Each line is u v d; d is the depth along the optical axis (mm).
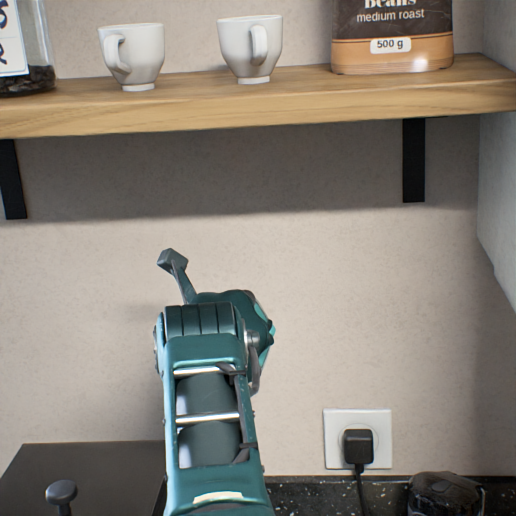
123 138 901
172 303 965
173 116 686
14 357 1008
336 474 1027
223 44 728
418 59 733
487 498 1001
